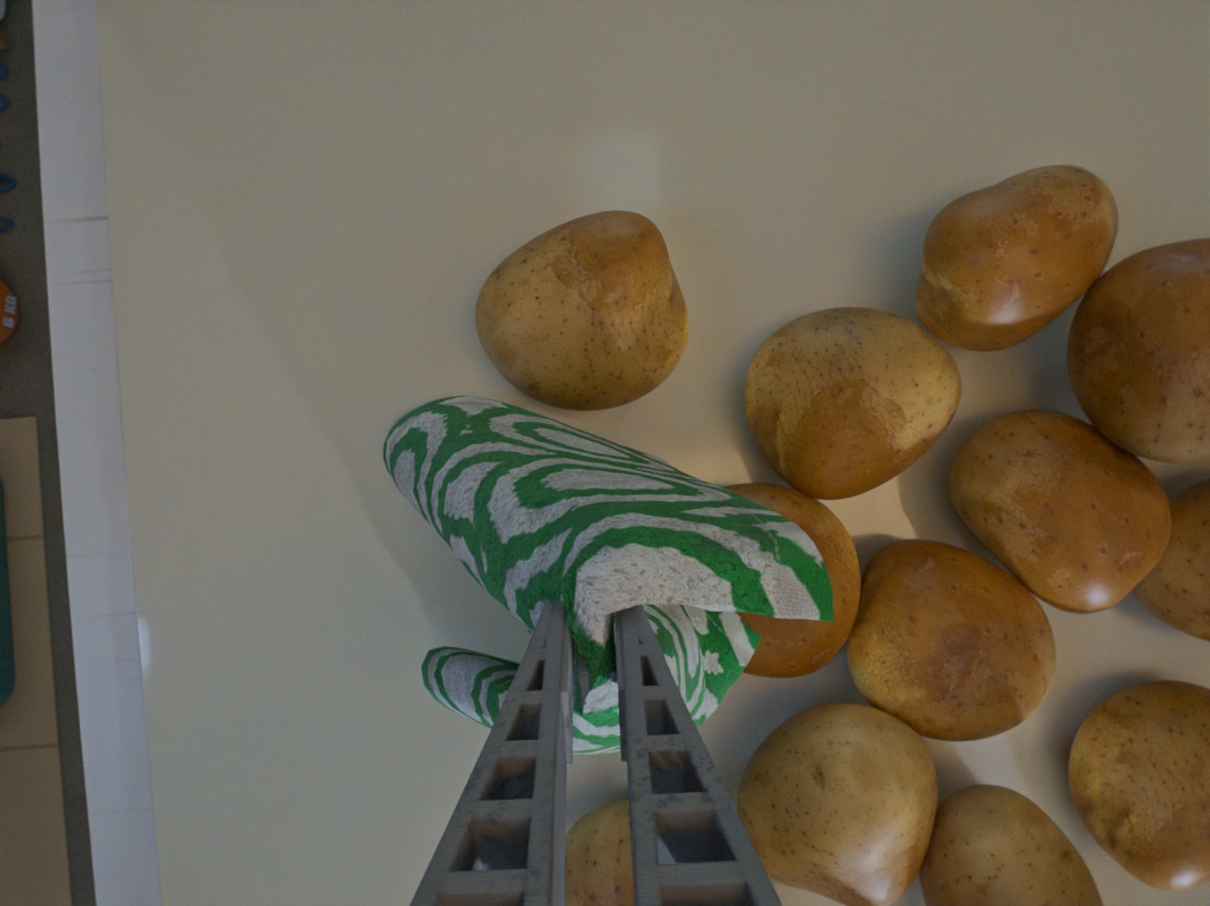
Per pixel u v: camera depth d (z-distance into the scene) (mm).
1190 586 351
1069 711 394
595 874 338
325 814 384
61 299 391
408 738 386
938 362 343
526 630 389
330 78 394
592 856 341
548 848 113
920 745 333
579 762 388
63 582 1284
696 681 275
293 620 386
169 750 383
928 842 342
